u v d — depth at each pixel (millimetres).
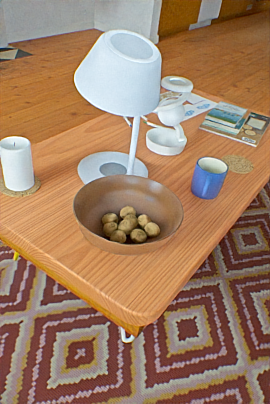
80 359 947
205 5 4102
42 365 922
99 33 3611
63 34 3421
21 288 1099
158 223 775
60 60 2820
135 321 630
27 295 1082
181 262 721
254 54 3706
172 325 1061
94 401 869
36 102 2164
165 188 781
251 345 1041
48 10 3196
